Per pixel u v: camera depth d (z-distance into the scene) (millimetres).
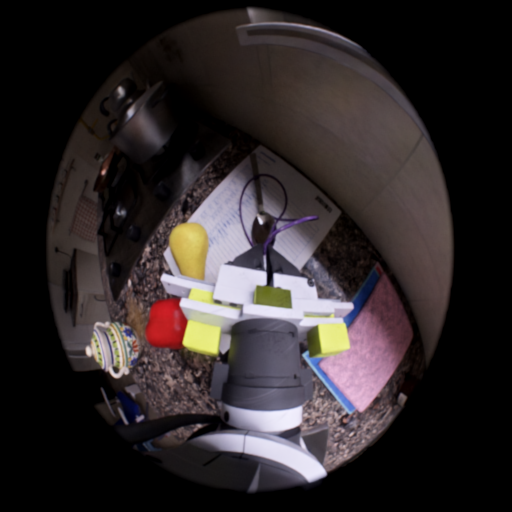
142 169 343
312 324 96
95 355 113
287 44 56
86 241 726
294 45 54
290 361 73
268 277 150
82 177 455
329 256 200
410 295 138
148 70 261
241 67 136
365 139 99
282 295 98
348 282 186
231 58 126
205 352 100
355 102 77
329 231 208
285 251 215
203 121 333
